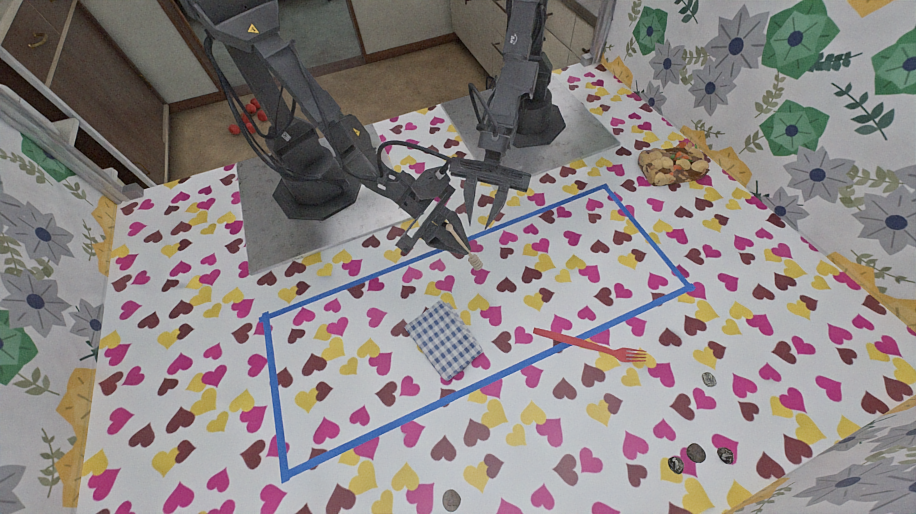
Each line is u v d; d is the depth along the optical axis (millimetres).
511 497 555
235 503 562
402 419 618
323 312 730
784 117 744
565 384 642
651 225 823
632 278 752
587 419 611
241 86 2524
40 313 622
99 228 818
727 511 538
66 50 1597
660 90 999
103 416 636
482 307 726
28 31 1426
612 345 677
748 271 753
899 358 652
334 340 698
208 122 2324
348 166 592
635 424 605
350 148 609
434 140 999
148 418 632
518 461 581
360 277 771
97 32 1917
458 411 623
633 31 1013
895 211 639
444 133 1014
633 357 648
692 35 861
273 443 605
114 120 1729
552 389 638
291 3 3183
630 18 1006
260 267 779
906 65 566
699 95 898
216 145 2203
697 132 940
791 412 609
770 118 769
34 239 662
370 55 2605
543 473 571
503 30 1994
